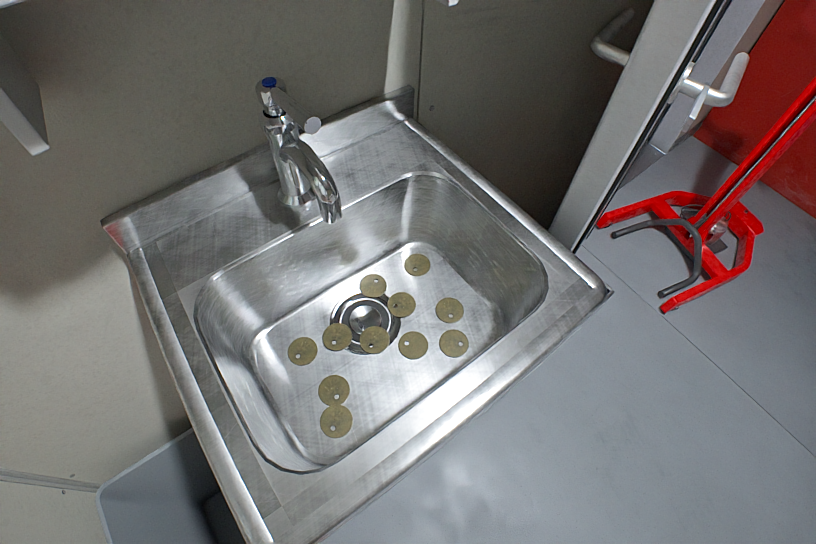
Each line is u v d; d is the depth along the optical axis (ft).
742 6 4.437
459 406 1.097
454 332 1.667
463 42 1.773
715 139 6.363
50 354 1.479
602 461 3.622
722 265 4.678
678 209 5.595
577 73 2.621
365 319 1.684
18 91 0.722
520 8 1.836
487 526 3.300
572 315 1.269
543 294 1.331
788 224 5.521
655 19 0.915
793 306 4.670
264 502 0.940
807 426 3.786
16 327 1.301
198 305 1.266
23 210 1.075
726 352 4.291
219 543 3.123
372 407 1.485
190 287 1.292
